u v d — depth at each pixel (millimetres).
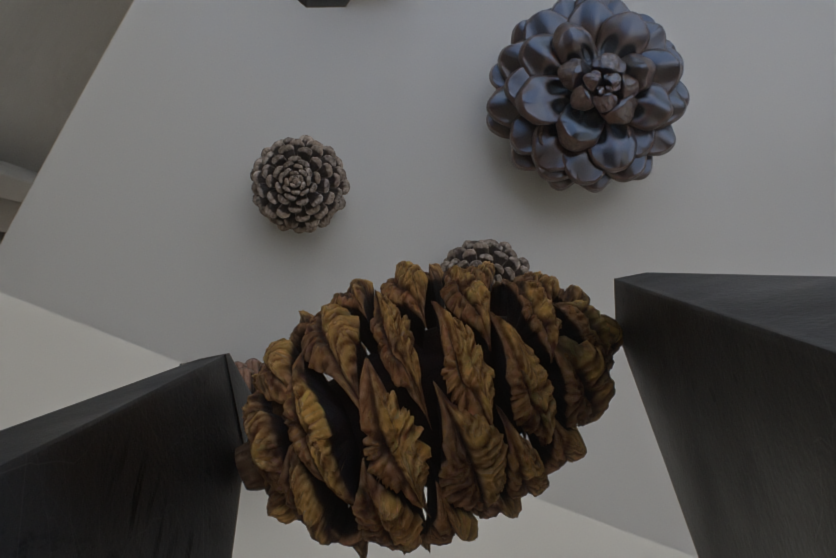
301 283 447
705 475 80
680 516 437
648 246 442
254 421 105
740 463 66
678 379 84
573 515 438
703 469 80
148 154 452
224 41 453
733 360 63
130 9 455
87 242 451
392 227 446
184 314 448
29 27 551
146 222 451
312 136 449
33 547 63
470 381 97
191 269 449
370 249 446
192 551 92
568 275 443
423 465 95
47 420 82
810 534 52
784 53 443
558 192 444
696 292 80
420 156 447
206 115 452
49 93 615
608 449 439
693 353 76
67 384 449
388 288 107
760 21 444
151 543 83
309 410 97
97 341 449
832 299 60
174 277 449
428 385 106
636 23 396
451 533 108
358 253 447
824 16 443
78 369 449
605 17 403
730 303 69
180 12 454
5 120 580
